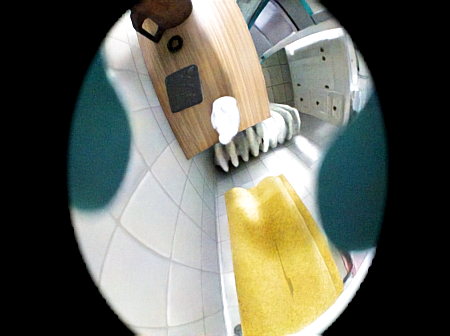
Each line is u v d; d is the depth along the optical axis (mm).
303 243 142
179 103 189
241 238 212
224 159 468
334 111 382
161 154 191
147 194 123
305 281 88
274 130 429
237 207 280
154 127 180
